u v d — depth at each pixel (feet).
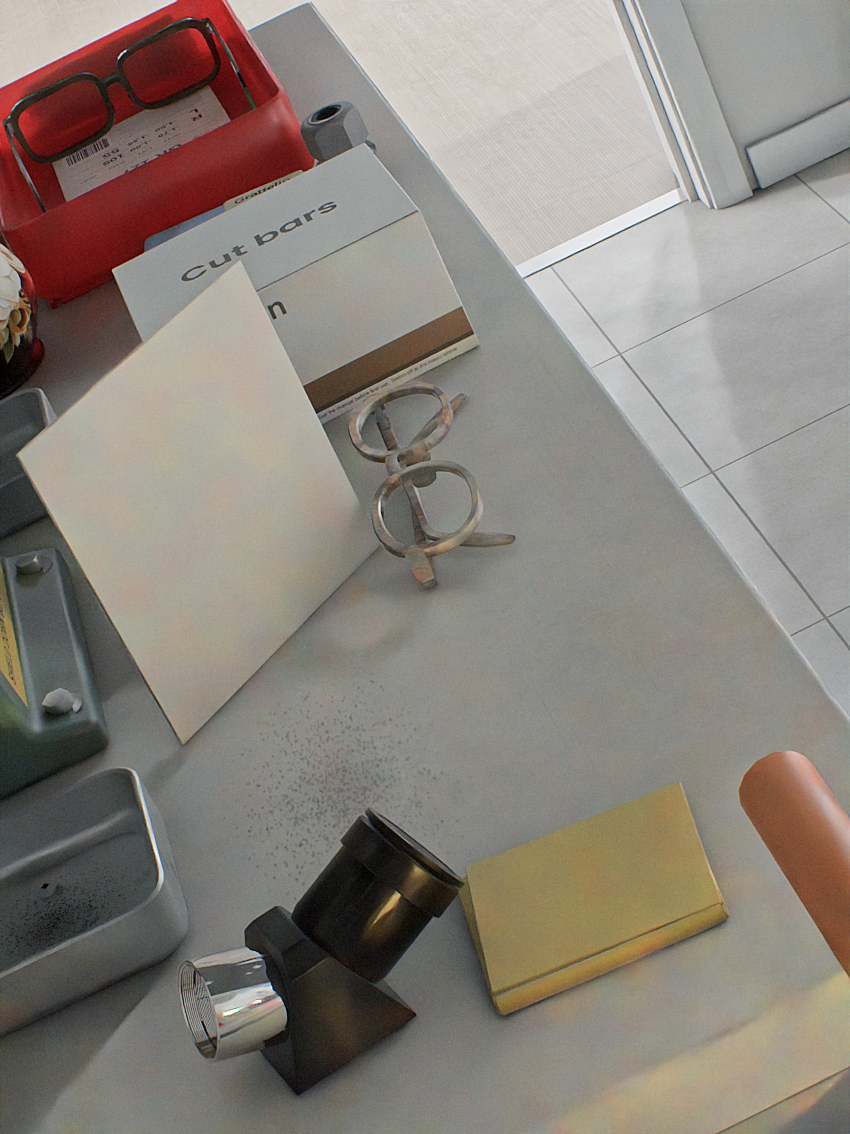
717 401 9.013
